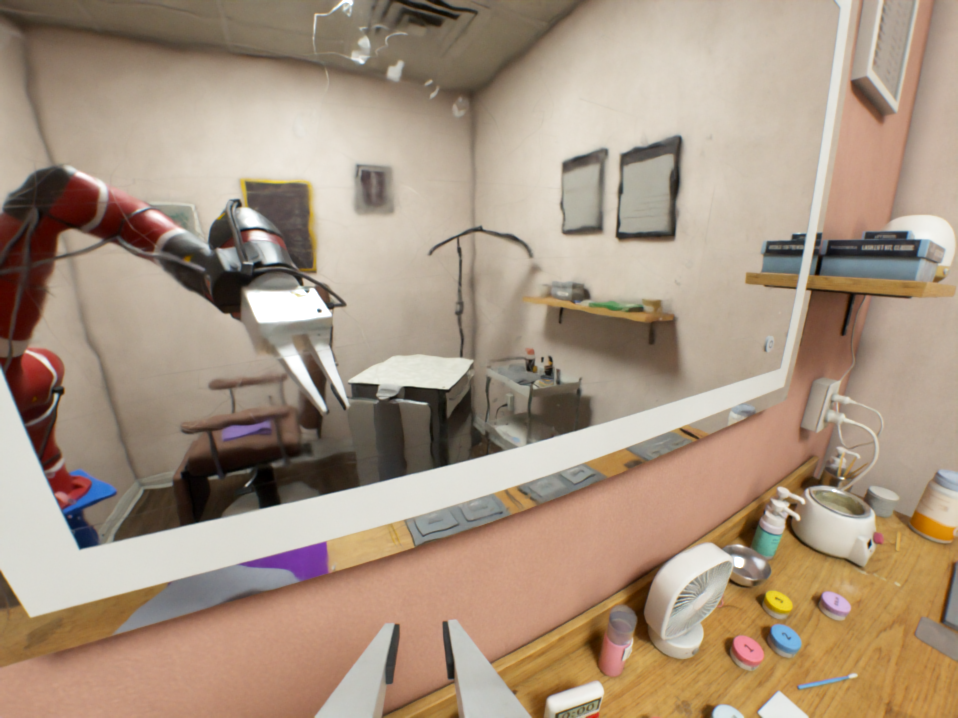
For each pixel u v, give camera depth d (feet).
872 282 1.483
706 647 1.513
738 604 1.721
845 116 1.631
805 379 2.204
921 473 2.438
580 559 1.413
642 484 1.478
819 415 2.276
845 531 1.881
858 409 2.785
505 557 1.191
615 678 1.410
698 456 1.670
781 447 2.300
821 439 2.832
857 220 2.043
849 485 2.229
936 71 2.027
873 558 1.928
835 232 1.893
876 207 2.186
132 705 0.720
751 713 1.229
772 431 2.119
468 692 0.252
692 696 1.313
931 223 1.732
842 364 2.600
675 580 1.348
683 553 1.447
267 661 0.867
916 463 2.462
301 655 0.914
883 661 1.356
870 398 2.699
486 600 1.210
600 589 1.572
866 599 1.666
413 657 1.123
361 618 0.978
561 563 1.357
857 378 2.768
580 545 1.383
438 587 1.085
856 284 1.540
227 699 0.838
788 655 1.416
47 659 0.613
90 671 0.659
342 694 0.247
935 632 1.445
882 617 1.557
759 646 1.425
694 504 1.804
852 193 1.901
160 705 0.753
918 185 2.235
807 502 2.087
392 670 0.304
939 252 1.515
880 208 2.237
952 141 2.037
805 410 2.353
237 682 0.840
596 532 1.411
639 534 1.594
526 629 1.383
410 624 1.074
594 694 1.174
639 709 1.282
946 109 2.028
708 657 1.466
